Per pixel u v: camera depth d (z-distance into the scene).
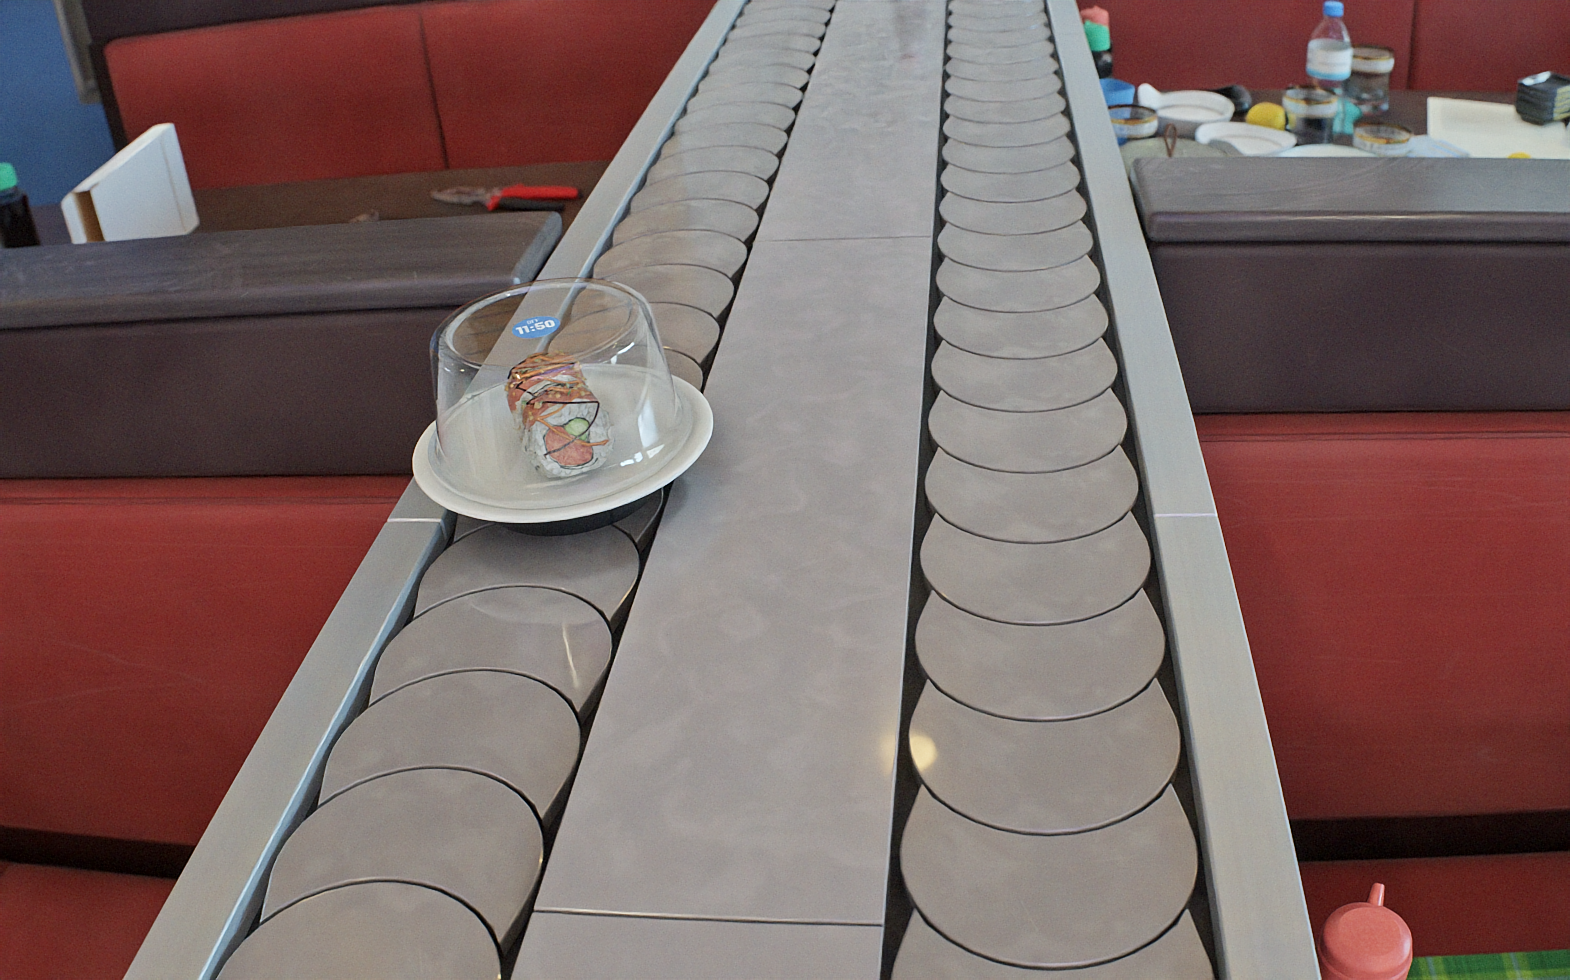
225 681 1.079
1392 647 1.027
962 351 0.806
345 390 0.965
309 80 2.475
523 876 0.490
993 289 0.873
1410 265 0.906
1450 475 0.951
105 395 0.991
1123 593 0.603
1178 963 0.434
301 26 2.432
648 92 2.429
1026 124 1.141
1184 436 0.701
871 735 0.535
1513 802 1.106
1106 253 0.898
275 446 0.997
